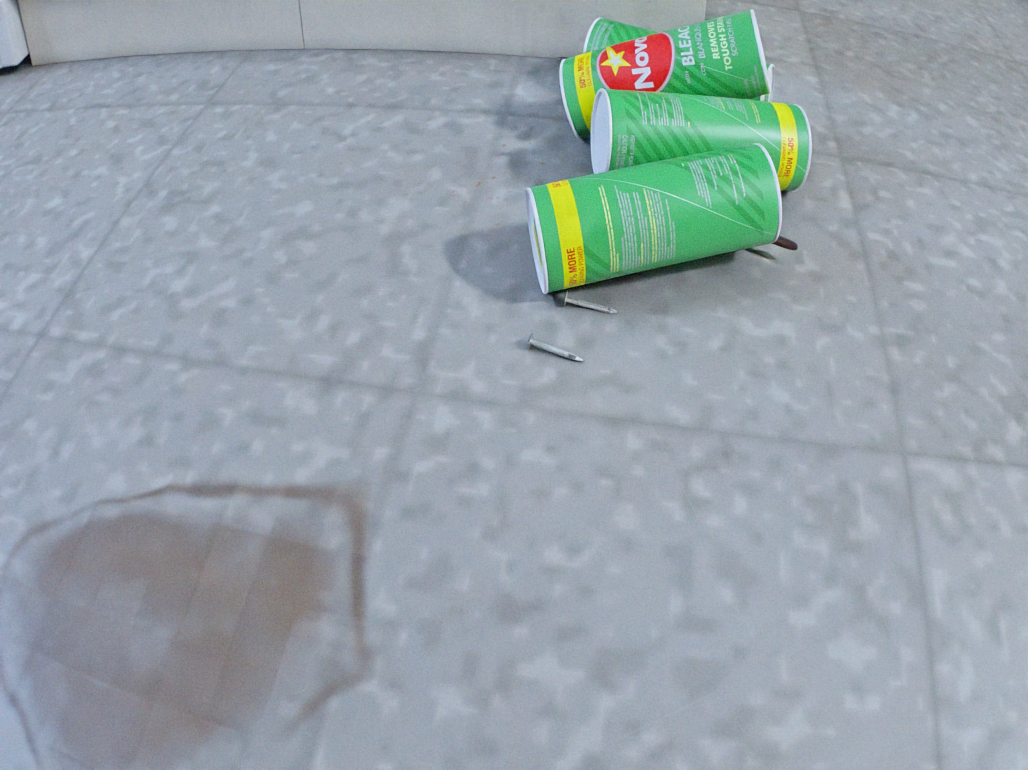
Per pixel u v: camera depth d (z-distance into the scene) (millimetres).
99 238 664
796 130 647
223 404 533
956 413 522
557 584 446
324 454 506
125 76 886
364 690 402
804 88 828
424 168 716
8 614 415
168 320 590
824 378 546
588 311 591
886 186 706
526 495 486
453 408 531
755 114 645
